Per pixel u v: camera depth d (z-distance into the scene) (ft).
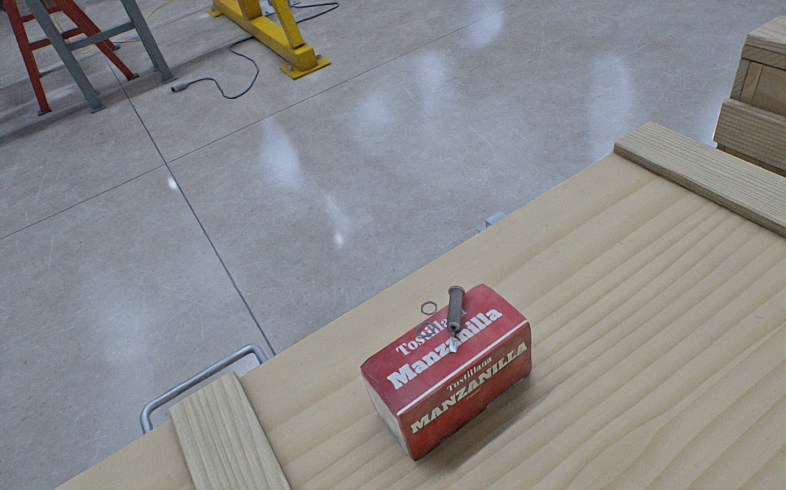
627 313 1.758
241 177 5.909
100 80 8.663
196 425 1.673
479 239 2.121
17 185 6.647
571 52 6.640
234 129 6.719
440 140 5.753
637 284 1.834
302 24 8.893
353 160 5.766
